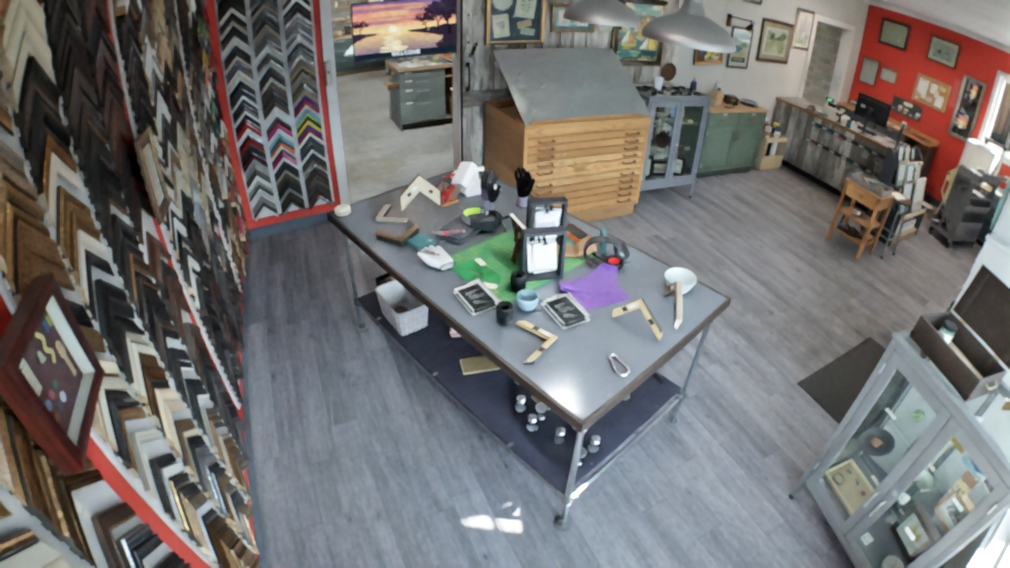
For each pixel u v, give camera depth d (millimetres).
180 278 1766
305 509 2058
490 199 2608
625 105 4001
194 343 1709
